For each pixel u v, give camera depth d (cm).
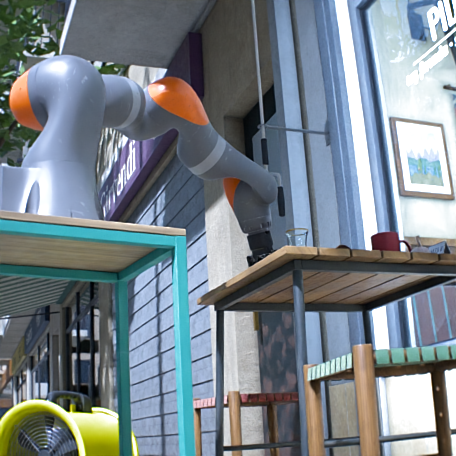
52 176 151.6
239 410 219.1
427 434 168.9
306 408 150.9
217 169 210.0
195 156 207.0
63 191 150.4
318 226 338.1
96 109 160.2
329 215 328.3
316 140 344.0
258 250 223.3
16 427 234.6
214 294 206.6
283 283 196.4
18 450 239.6
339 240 318.3
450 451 152.6
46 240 149.3
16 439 233.4
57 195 149.5
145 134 201.0
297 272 169.9
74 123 155.9
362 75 317.6
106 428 246.0
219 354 212.0
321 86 341.1
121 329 175.3
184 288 148.4
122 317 176.3
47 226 137.7
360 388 122.2
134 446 254.3
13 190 149.9
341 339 311.8
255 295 210.3
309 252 167.6
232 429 217.0
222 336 213.6
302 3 364.5
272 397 225.3
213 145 207.5
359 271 176.2
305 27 360.1
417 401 260.5
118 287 178.1
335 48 322.1
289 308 224.7
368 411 120.7
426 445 252.8
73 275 173.2
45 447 238.0
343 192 302.2
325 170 334.0
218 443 205.3
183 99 197.2
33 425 232.4
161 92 196.0
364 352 123.6
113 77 180.7
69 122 155.6
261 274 184.3
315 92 346.9
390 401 277.6
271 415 256.9
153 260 160.5
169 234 150.2
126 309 177.4
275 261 171.8
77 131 156.2
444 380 156.9
